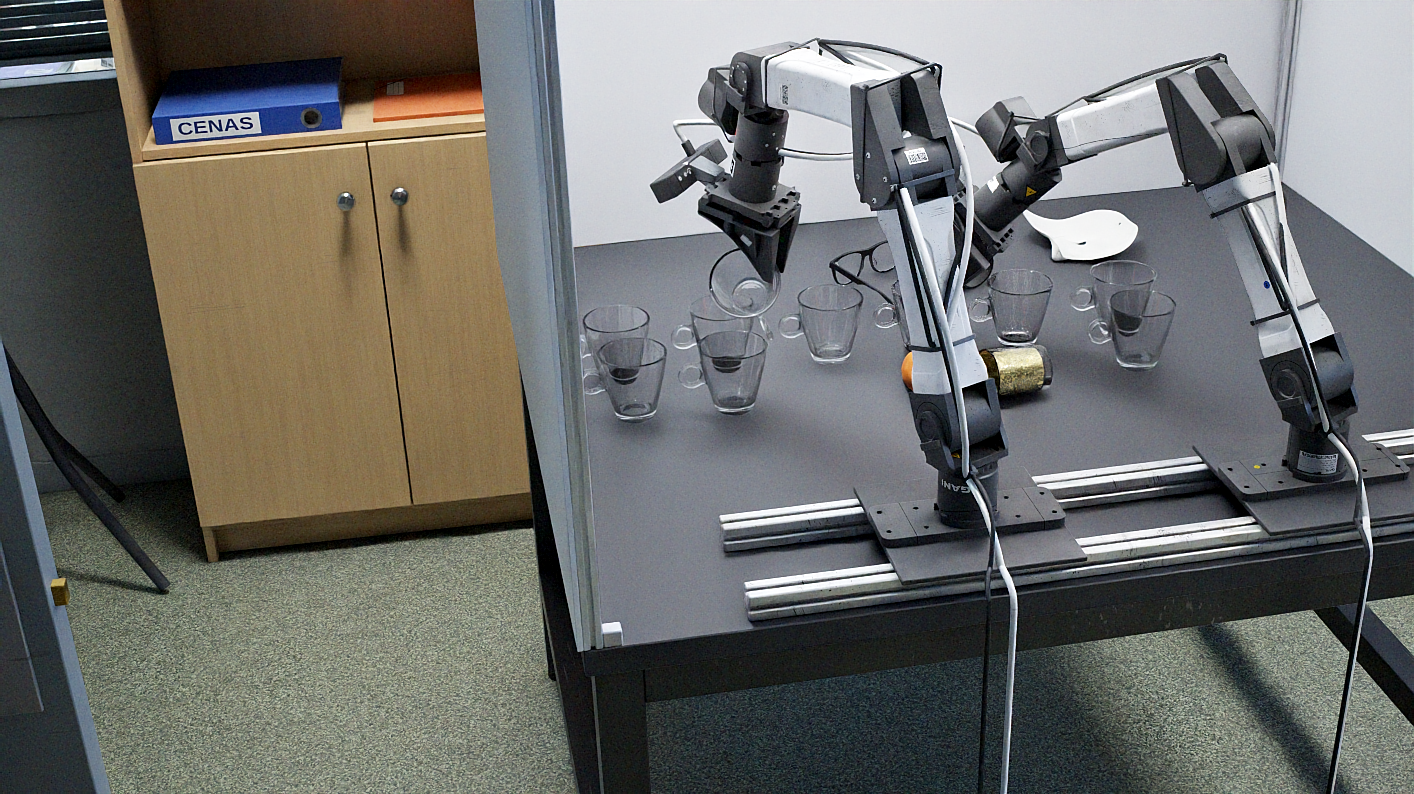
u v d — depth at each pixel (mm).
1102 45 2701
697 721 2872
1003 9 2648
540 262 1627
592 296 2530
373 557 3361
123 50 2916
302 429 3249
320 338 3174
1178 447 2069
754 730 2845
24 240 3398
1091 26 2684
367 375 3220
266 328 3150
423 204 3090
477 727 2879
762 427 2155
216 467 3258
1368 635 2624
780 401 2215
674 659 1772
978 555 1810
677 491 2024
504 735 2858
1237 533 1840
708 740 2827
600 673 1764
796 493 2010
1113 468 1971
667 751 2806
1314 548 1862
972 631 1834
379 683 2998
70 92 3274
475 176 3081
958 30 2651
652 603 1821
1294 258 1874
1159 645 3006
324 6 3250
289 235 3079
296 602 3231
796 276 2565
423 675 3014
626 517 1977
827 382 2257
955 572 1784
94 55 3260
